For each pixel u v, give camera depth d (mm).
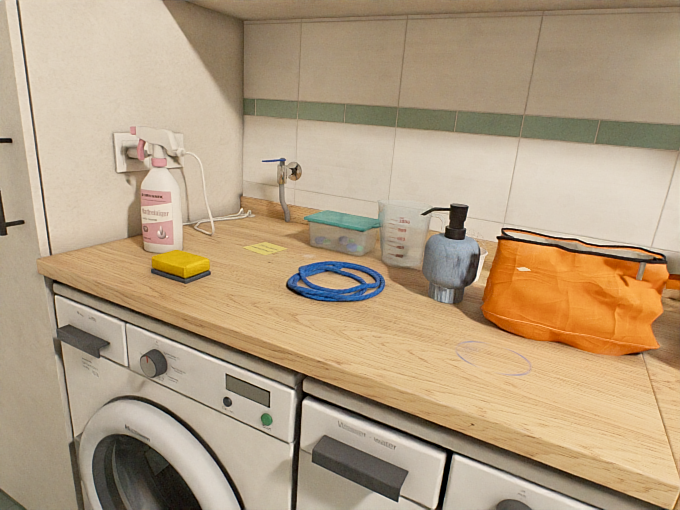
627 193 908
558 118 934
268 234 1153
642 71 849
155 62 1011
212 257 944
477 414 493
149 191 902
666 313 824
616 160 903
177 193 921
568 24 887
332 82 1157
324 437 623
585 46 882
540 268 653
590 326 633
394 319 714
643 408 526
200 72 1135
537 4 858
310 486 675
